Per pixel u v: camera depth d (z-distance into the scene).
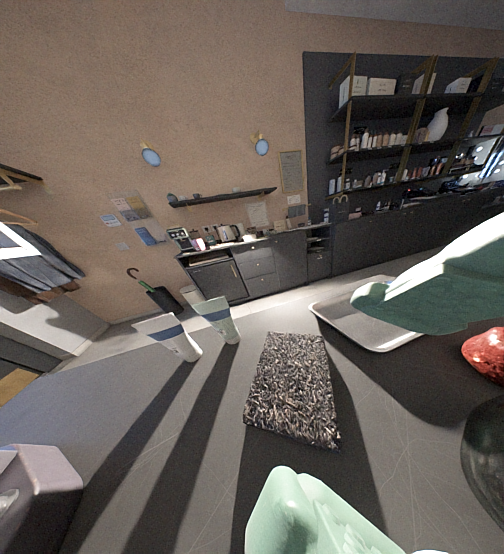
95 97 0.938
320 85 1.199
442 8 1.118
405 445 0.127
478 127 1.815
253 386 0.177
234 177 1.379
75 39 0.821
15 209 1.093
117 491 0.131
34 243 1.134
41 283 1.057
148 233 1.395
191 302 1.720
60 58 0.838
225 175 1.351
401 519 0.098
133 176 1.180
